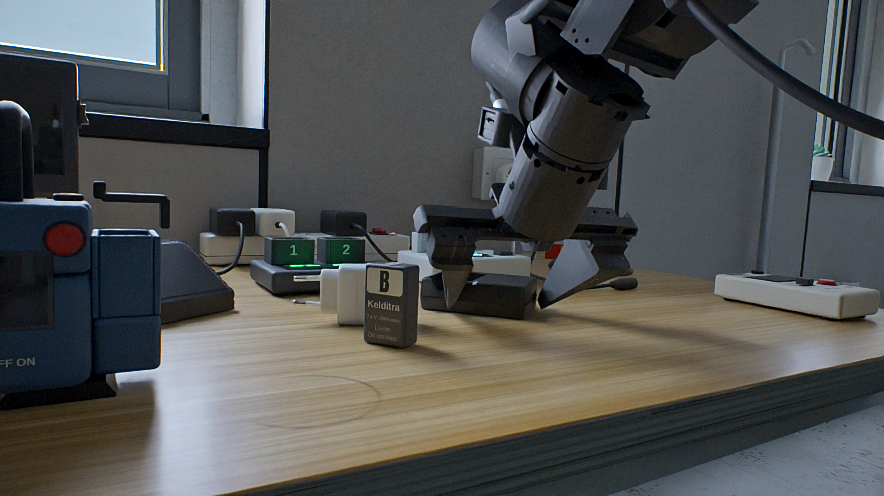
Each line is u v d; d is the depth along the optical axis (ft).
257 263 1.806
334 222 2.364
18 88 1.627
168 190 2.338
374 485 0.660
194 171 2.379
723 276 1.907
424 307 1.546
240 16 2.911
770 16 4.180
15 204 0.721
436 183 2.951
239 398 0.843
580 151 1.117
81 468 0.619
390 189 2.827
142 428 0.726
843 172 6.207
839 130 6.113
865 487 0.833
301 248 1.798
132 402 0.810
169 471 0.621
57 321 0.752
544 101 1.127
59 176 1.672
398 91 2.794
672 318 1.577
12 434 0.693
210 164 2.407
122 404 0.801
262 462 0.650
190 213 2.388
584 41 1.011
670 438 0.919
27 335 0.737
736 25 4.001
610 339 1.305
